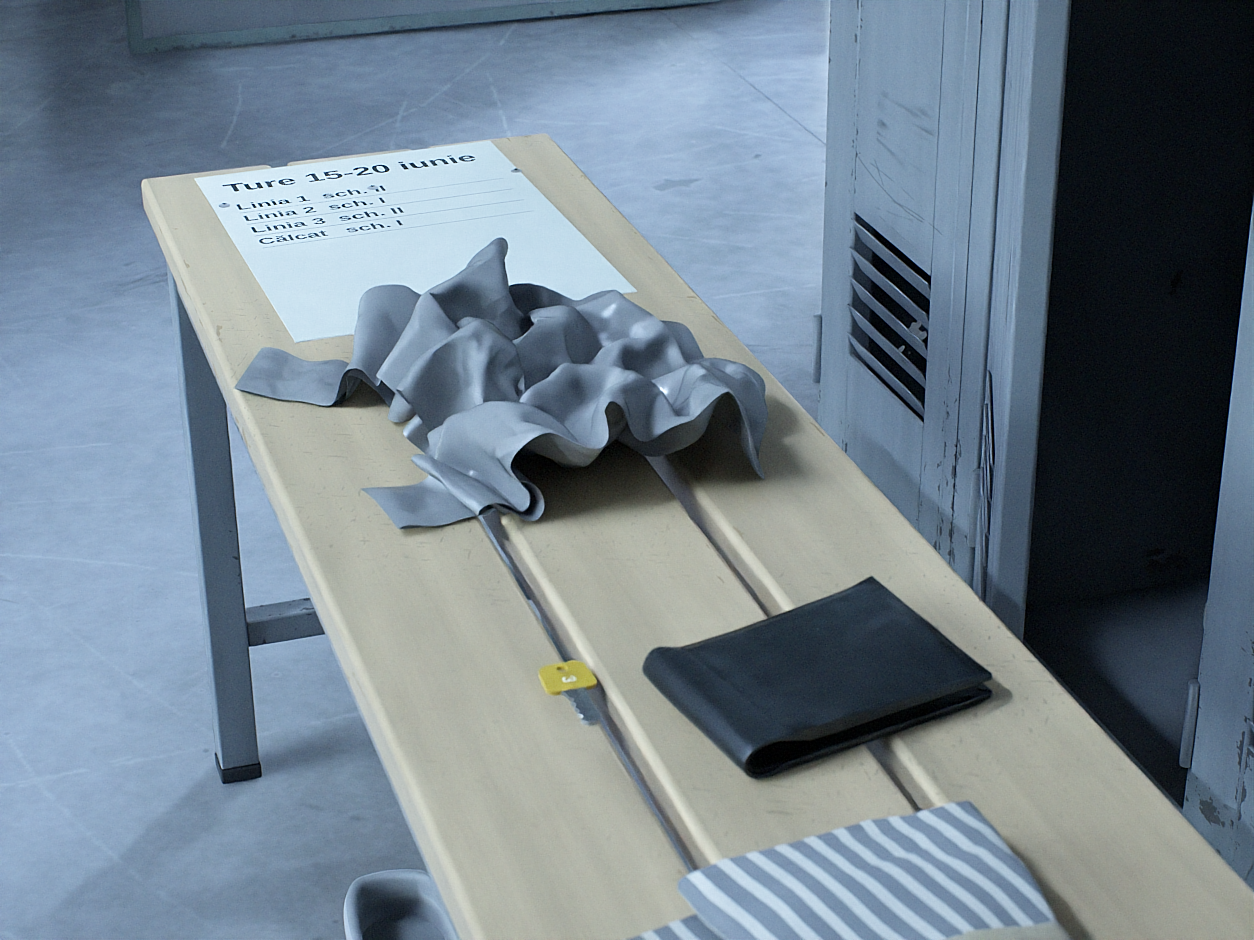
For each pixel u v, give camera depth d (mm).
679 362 1290
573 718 1034
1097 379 1717
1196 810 1491
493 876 934
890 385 2018
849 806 974
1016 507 1406
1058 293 1675
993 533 1465
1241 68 1644
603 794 983
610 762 1004
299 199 1604
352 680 1090
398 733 1025
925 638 1054
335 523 1195
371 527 1191
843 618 1070
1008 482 1400
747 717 1001
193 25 3373
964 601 1121
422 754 1010
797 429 1286
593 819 968
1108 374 1718
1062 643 1743
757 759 999
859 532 1182
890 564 1153
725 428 1288
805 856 903
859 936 861
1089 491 1758
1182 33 1617
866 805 975
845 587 1134
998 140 1619
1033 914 875
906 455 1847
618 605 1120
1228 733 1439
